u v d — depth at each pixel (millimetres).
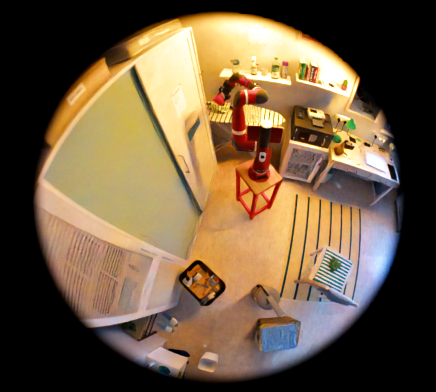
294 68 1348
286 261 1946
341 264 1385
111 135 667
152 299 1177
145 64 653
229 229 2197
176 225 1604
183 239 1850
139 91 735
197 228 2150
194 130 1470
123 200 850
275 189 1789
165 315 1788
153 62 708
